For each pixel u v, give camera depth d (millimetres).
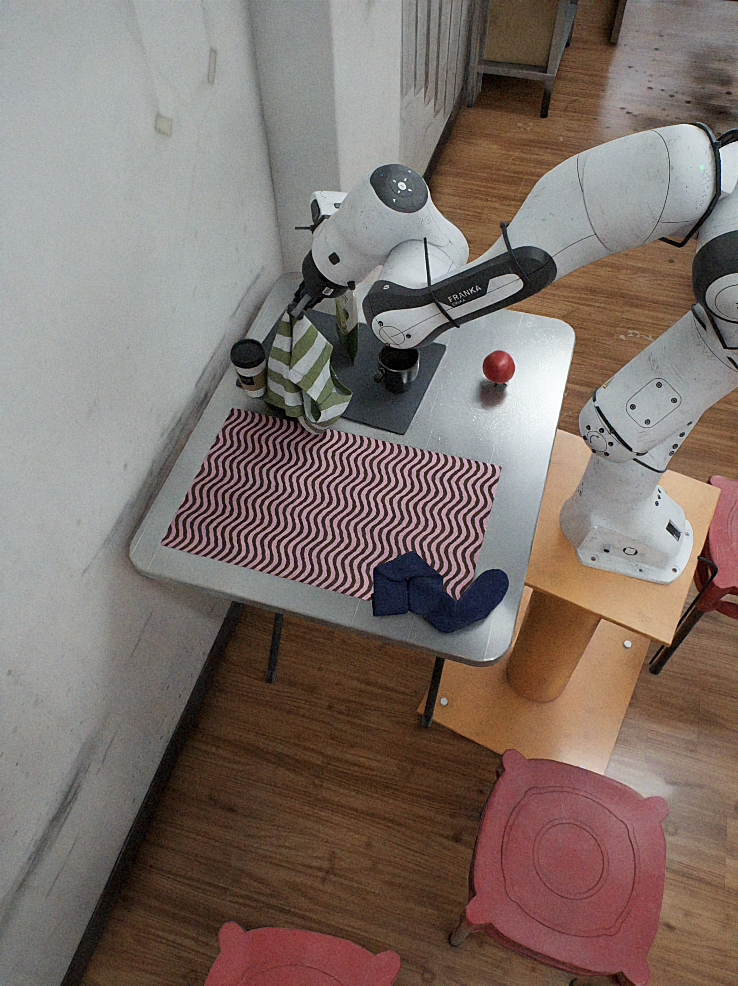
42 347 992
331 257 988
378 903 1640
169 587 1560
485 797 1759
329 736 1845
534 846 1265
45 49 875
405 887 1656
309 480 1357
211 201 1350
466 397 1462
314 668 1944
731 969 1560
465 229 2943
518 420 1427
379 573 1245
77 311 1047
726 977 1552
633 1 3996
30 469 1027
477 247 2880
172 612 1605
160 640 1578
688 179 721
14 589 1054
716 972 1557
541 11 3088
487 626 1192
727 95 3457
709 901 1630
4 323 913
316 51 1347
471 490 1338
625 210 758
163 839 1720
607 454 1024
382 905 1637
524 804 1304
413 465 1371
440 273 946
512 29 3169
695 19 3872
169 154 1181
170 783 1789
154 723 1649
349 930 1612
